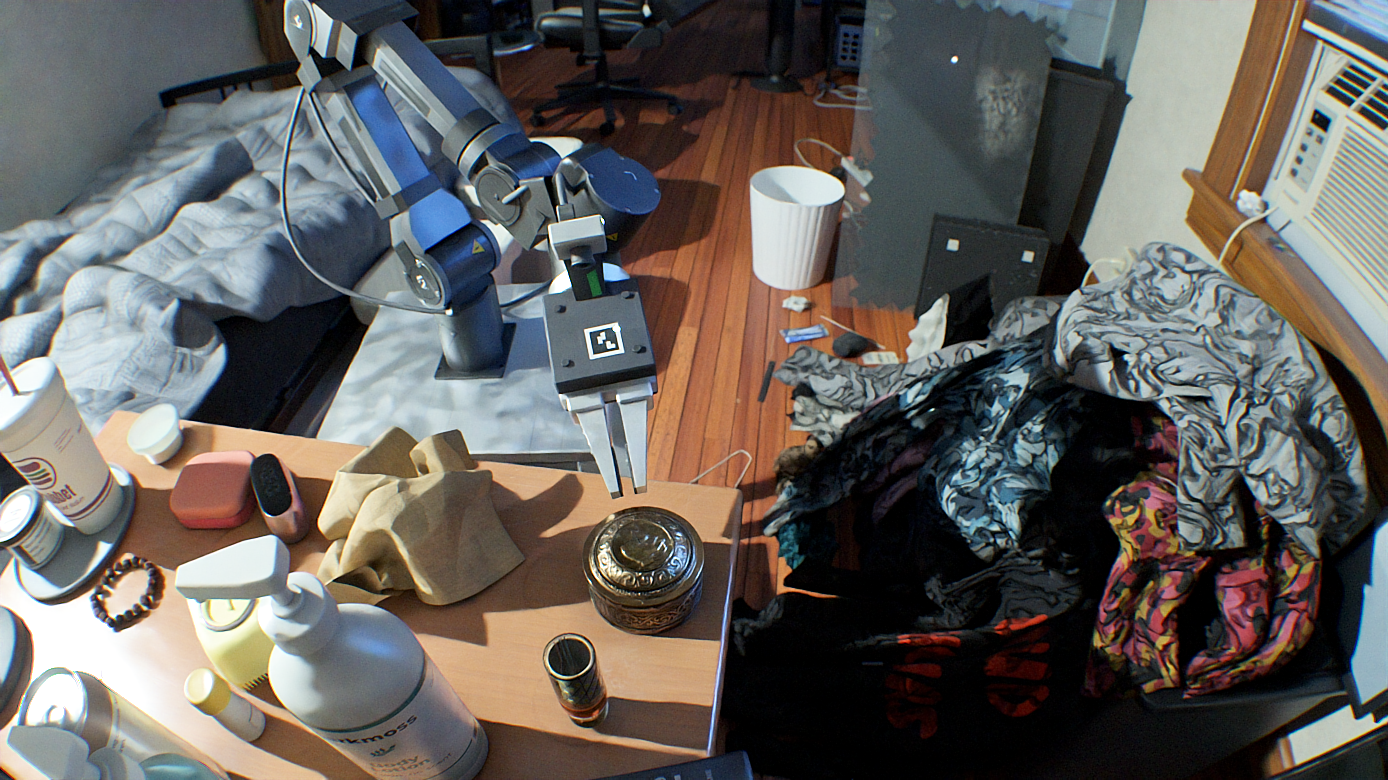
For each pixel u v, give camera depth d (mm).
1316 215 714
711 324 1727
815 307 1790
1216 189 1042
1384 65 548
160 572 448
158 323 818
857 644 950
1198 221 1118
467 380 692
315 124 1359
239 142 1247
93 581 433
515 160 490
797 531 1184
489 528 468
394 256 1334
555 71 3503
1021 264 1563
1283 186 790
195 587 202
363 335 1452
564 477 537
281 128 1306
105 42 1447
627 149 2580
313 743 367
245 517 486
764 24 4508
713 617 449
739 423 1473
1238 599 550
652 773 352
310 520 497
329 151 1288
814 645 966
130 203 1043
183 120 1559
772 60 3104
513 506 515
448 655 422
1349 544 610
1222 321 617
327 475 532
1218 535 556
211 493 476
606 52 3808
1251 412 525
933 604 975
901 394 1070
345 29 450
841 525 1279
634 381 478
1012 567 782
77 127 1450
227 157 1214
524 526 501
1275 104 842
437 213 600
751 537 1259
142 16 1568
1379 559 558
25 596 409
